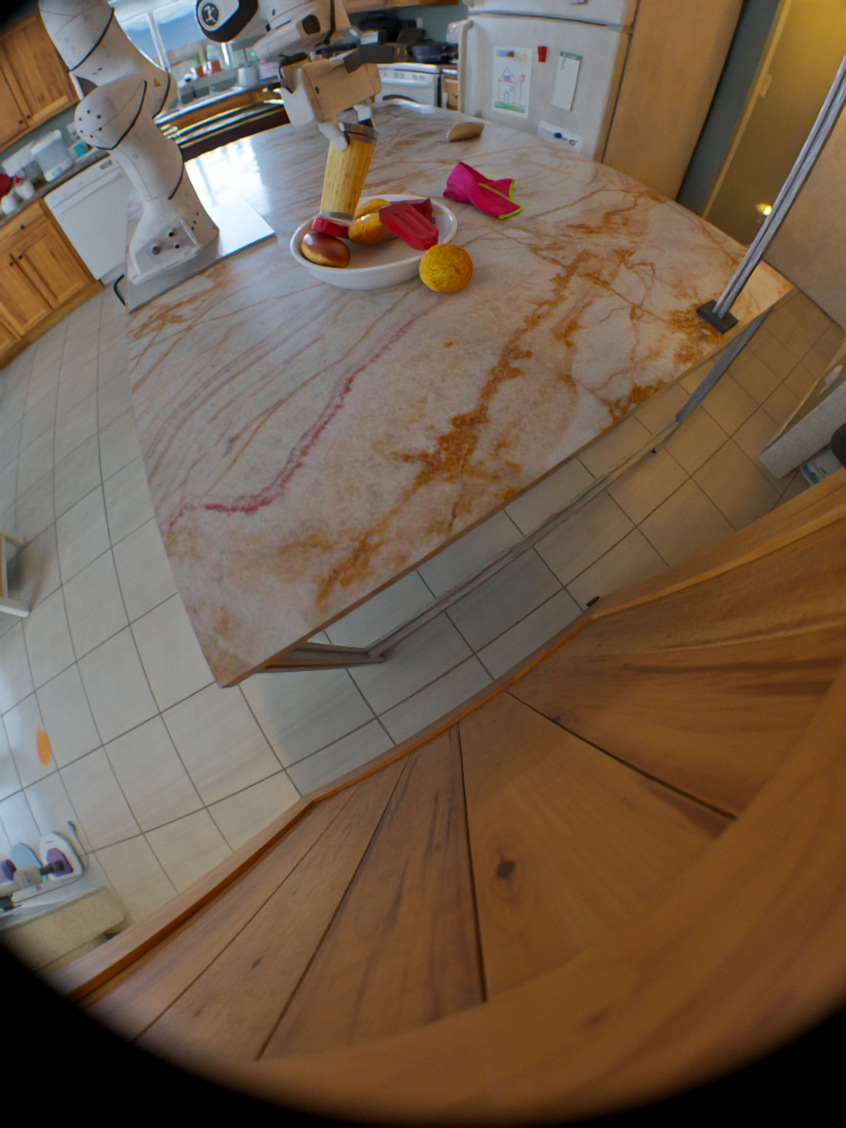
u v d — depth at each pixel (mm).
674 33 589
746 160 1218
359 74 319
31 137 924
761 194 1572
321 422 414
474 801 303
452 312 496
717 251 641
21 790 615
